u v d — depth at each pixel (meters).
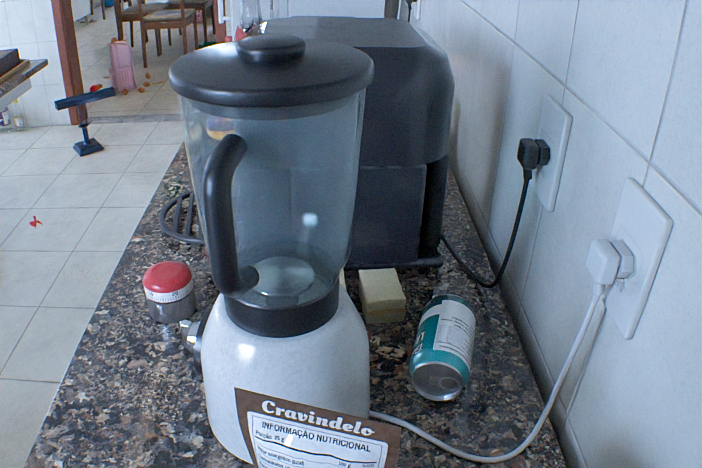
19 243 2.489
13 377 1.786
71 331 2.004
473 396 0.626
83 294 2.193
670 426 0.399
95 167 3.184
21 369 1.821
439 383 0.600
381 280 0.749
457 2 1.117
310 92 0.354
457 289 0.793
